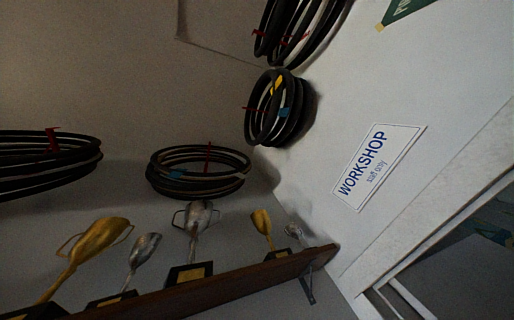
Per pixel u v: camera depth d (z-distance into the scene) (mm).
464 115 292
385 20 467
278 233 679
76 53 888
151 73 1048
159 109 1170
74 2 798
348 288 446
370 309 385
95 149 842
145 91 1086
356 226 461
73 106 997
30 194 604
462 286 459
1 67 823
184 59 1070
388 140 407
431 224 306
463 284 467
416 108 364
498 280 511
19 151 834
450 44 325
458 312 380
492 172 249
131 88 1051
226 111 1352
